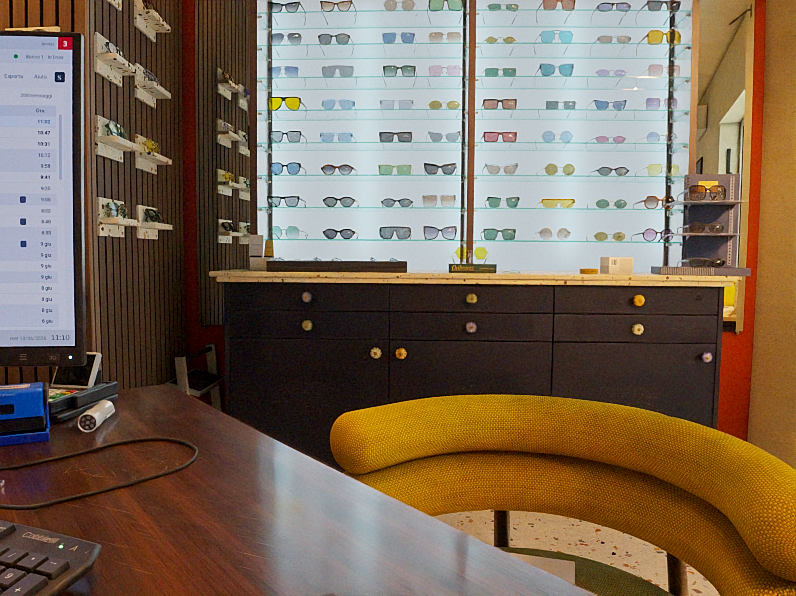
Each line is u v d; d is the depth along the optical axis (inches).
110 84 75.39
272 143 101.79
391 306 88.13
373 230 102.22
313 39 100.26
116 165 77.45
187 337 106.63
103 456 27.37
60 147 25.25
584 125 99.28
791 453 94.75
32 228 25.23
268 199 95.90
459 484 37.52
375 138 101.04
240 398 90.24
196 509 21.85
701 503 31.00
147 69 87.13
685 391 87.08
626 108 98.75
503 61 99.10
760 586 23.54
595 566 37.52
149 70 87.89
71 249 25.48
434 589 16.73
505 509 38.85
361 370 89.06
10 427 28.68
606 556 75.56
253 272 87.15
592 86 98.74
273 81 101.09
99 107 72.41
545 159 100.00
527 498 37.90
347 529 20.42
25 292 25.29
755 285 101.35
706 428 31.89
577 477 36.85
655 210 92.91
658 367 87.00
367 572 17.63
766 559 22.84
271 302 88.91
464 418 37.51
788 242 95.03
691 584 68.69
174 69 98.63
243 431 31.63
